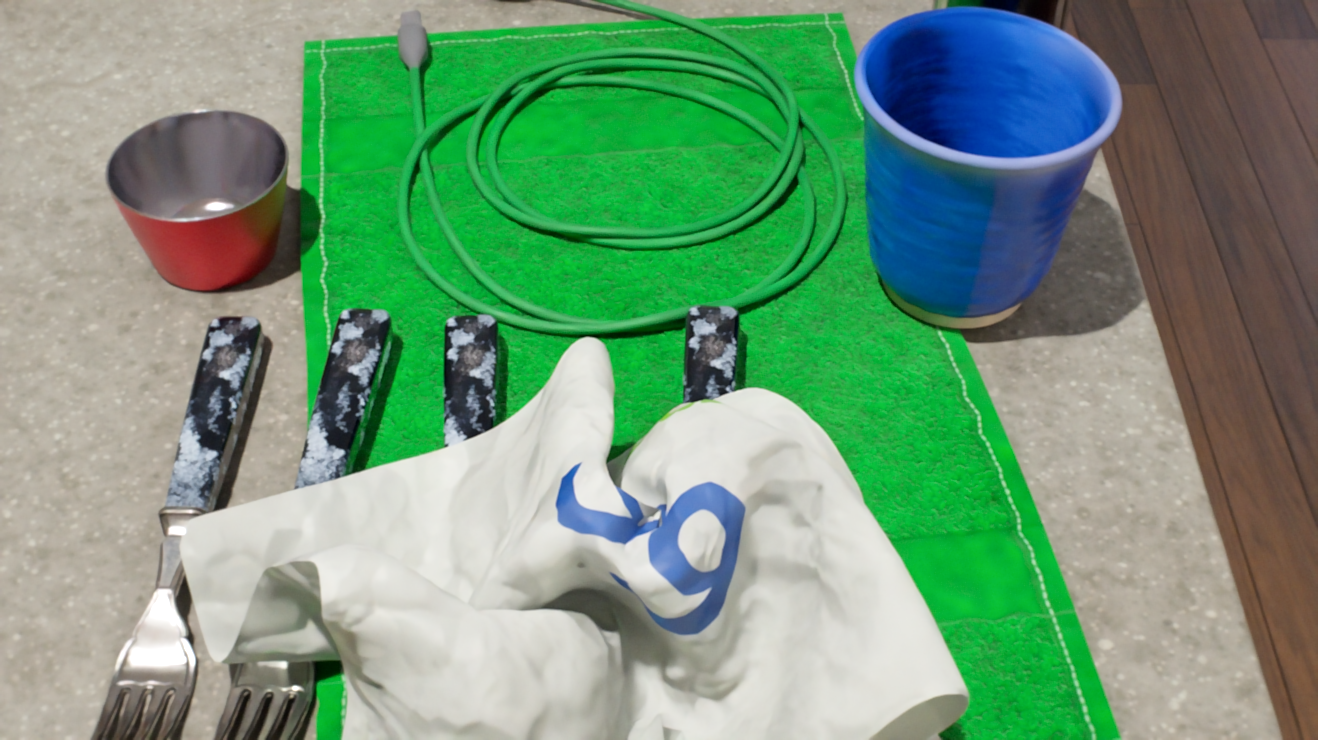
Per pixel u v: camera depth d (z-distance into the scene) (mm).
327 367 569
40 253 637
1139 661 513
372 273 625
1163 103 2321
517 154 675
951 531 543
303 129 684
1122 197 2177
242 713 497
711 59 712
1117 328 615
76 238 643
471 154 668
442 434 569
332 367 569
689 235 635
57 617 520
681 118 692
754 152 677
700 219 648
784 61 721
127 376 593
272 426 577
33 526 545
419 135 675
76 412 580
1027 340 610
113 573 532
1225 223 2144
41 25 742
